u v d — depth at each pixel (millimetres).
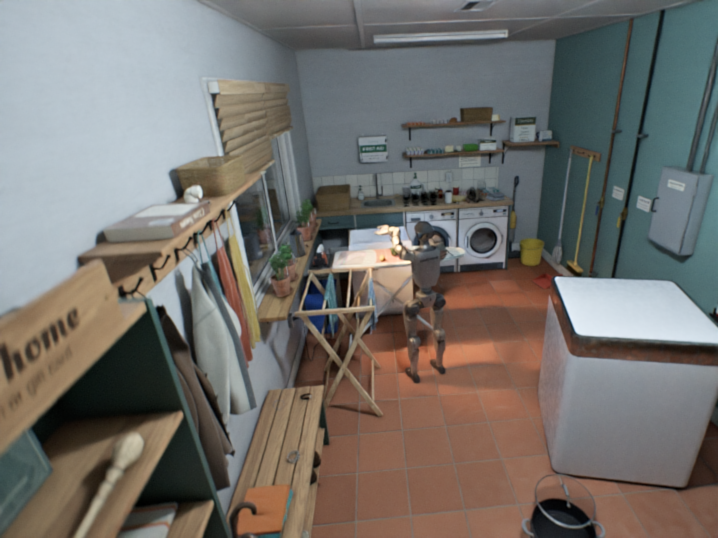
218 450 1404
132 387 929
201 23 1965
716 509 2185
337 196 4930
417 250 2817
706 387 2000
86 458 845
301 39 3568
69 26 1085
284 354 3101
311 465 2030
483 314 4131
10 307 857
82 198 1089
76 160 1077
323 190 5030
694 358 1948
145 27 1461
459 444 2652
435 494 2335
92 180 1132
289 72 4080
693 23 2679
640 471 2285
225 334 1623
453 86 4746
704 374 1973
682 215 2753
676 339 1955
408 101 4774
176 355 1276
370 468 2514
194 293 1549
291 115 4028
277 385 2848
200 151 1852
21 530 708
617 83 3543
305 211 3566
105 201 1180
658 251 3170
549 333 2620
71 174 1055
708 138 2575
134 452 817
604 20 3272
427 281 2902
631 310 2215
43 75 987
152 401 949
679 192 2765
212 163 1831
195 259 1726
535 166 5205
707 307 2728
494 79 4750
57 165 1011
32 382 560
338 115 4776
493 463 2509
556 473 2426
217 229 1984
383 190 5169
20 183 902
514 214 5253
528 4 2437
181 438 1000
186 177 1553
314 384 3257
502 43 4604
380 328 3974
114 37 1277
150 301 858
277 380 2857
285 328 3188
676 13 2818
